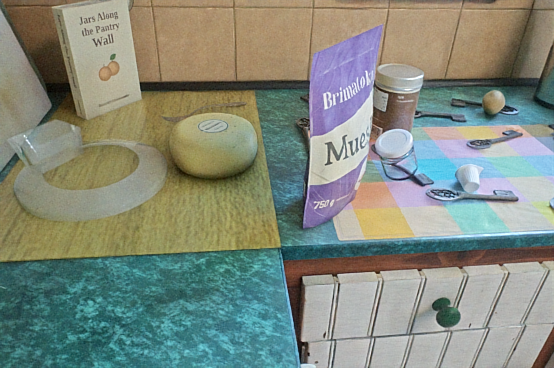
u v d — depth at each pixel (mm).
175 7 952
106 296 505
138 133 840
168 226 610
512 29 1062
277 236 599
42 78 938
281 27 998
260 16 980
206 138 688
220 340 460
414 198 689
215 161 680
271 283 530
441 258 669
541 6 1039
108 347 449
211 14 967
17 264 544
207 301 504
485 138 872
